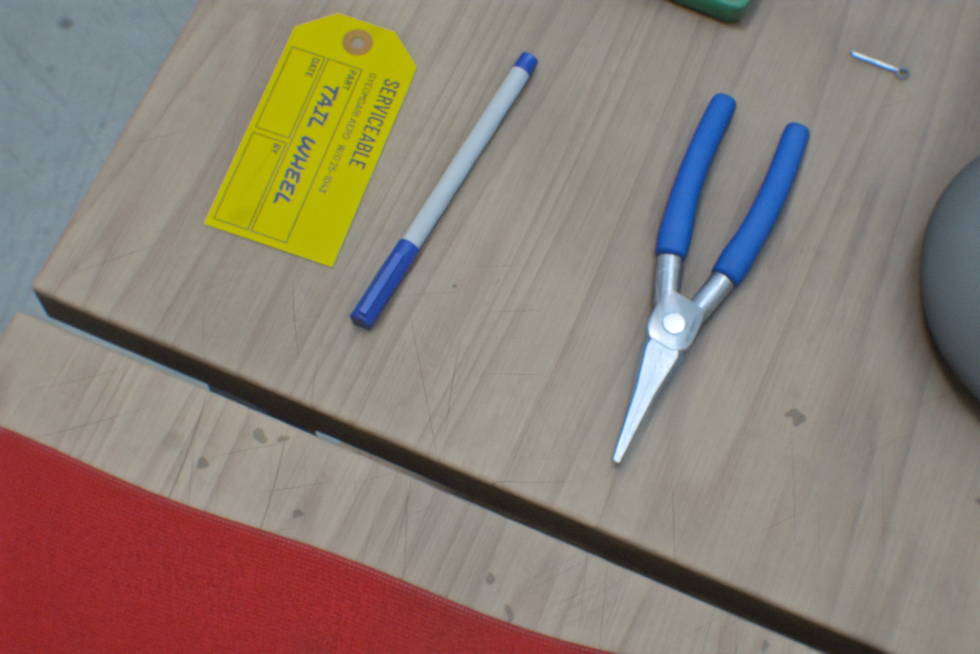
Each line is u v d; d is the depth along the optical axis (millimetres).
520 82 745
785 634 1274
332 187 728
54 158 1697
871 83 763
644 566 700
